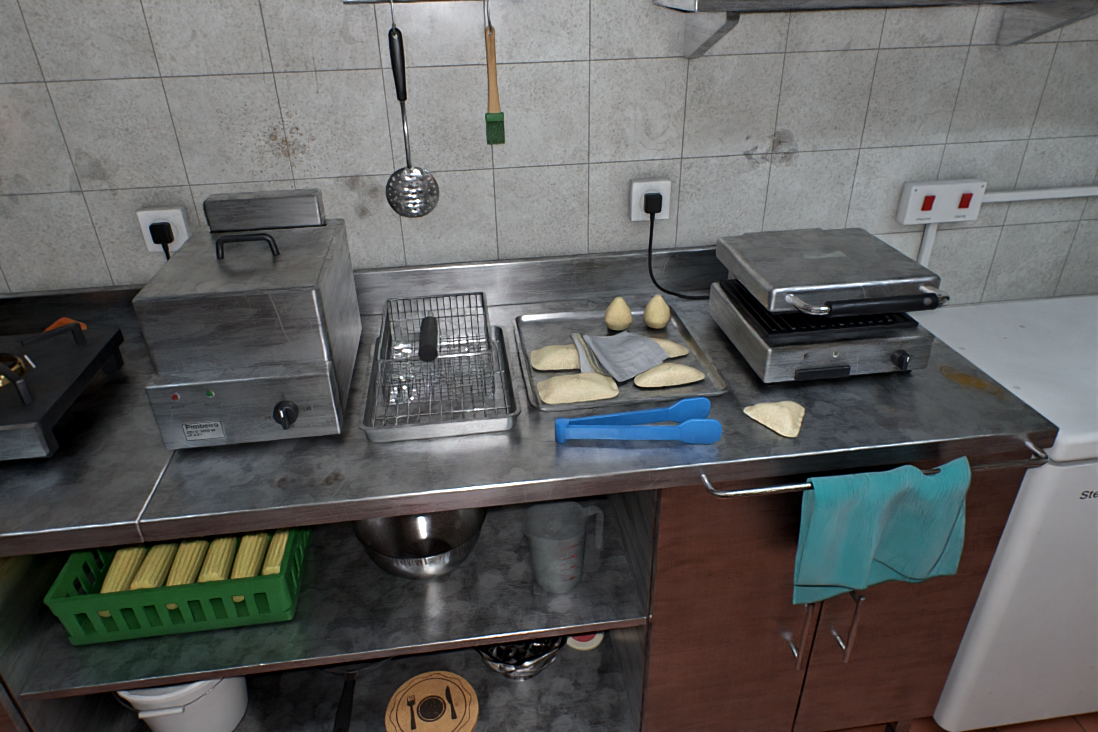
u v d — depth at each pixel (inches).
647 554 49.59
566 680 63.85
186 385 42.32
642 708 56.54
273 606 51.35
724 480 43.65
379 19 51.97
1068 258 69.74
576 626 51.59
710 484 42.34
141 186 55.29
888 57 58.14
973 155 63.23
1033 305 65.48
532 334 58.02
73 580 51.85
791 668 55.20
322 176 56.73
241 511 40.06
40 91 51.31
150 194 55.66
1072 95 61.78
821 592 47.69
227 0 50.16
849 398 48.81
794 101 58.84
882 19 56.65
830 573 45.09
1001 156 63.63
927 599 53.39
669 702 55.22
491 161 57.92
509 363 51.25
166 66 51.61
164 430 43.53
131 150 53.97
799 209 63.50
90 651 50.52
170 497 41.17
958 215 64.34
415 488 41.41
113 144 53.61
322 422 44.73
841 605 52.41
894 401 48.36
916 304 45.05
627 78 56.23
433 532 59.78
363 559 57.79
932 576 47.80
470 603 53.58
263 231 51.22
